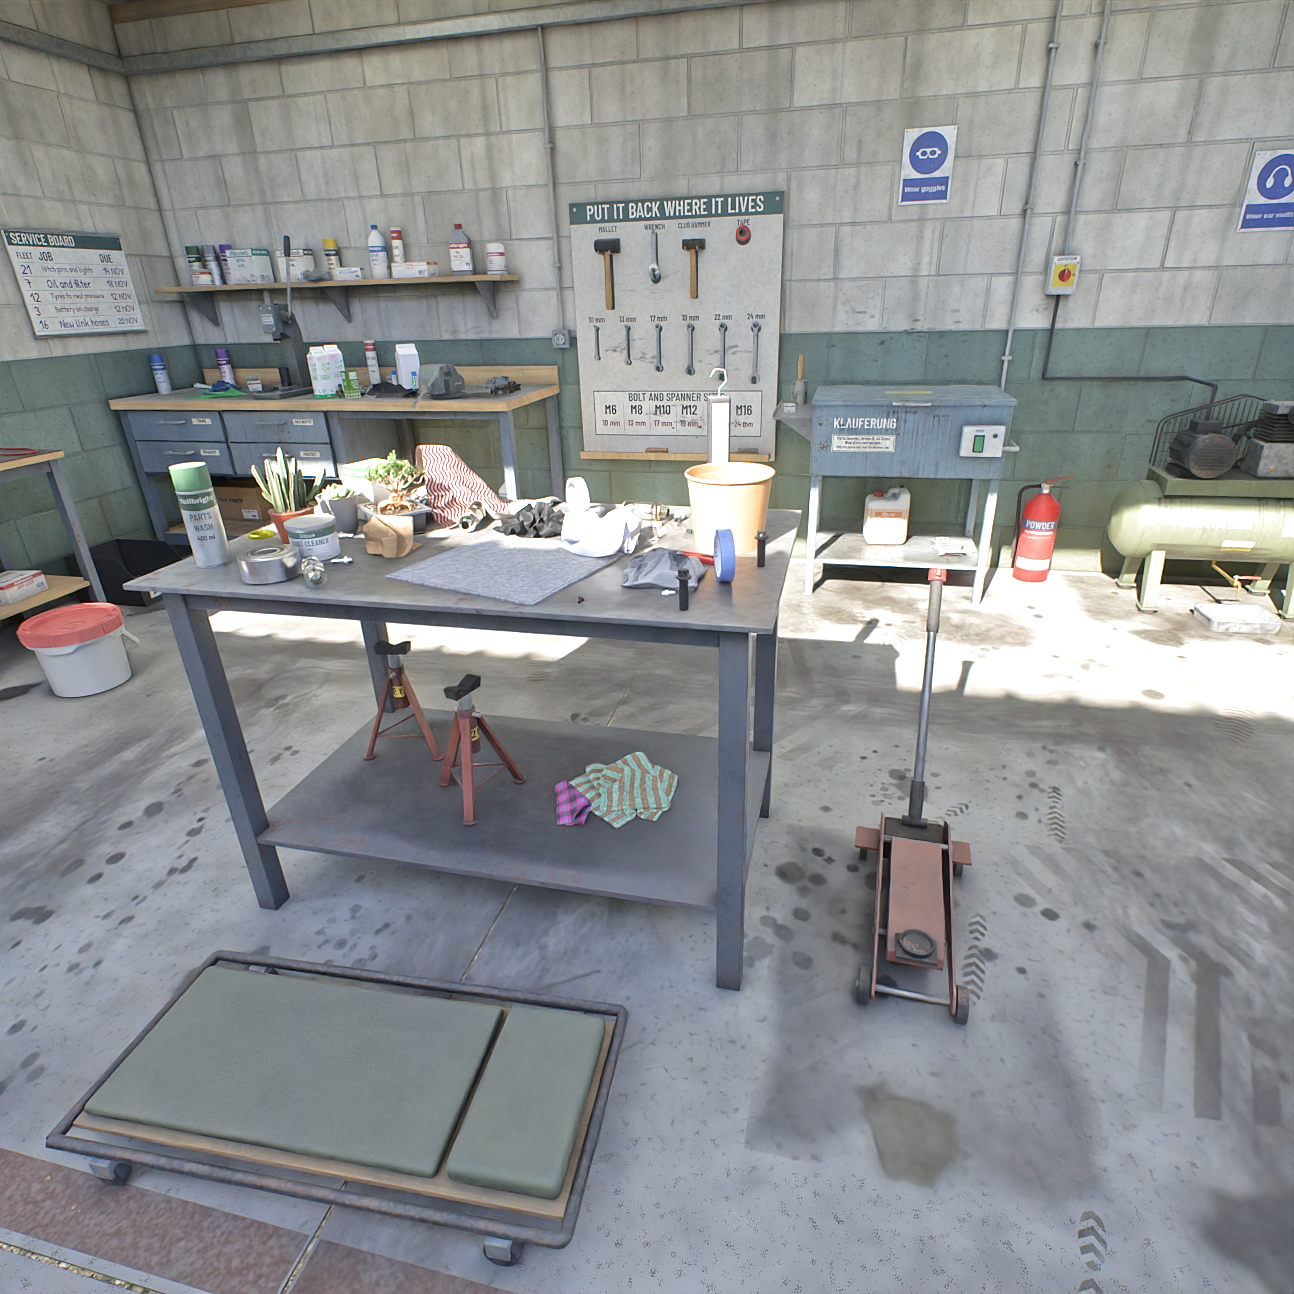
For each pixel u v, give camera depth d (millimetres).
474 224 3834
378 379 4175
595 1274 1141
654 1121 1350
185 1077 1343
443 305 4036
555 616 1284
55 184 3632
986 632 3194
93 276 3831
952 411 3164
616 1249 1170
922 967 1638
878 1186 1242
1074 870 1894
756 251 3570
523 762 2014
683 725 2582
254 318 4315
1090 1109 1347
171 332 4310
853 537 3876
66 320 3716
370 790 1918
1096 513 3710
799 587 3738
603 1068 1358
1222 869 1883
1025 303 3425
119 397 4035
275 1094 1309
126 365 4057
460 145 3704
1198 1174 1244
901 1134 1316
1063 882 1858
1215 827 2027
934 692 2736
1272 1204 1200
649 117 3469
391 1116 1268
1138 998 1552
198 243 4211
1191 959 1637
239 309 4314
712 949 1700
